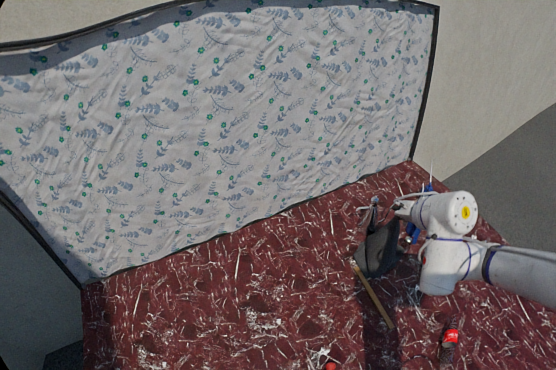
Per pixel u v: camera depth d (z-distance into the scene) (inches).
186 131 34.44
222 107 35.01
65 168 27.21
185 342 32.43
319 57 38.35
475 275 22.81
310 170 50.48
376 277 40.82
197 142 36.35
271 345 33.09
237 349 32.41
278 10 31.09
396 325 34.54
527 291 14.22
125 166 32.00
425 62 49.30
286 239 47.06
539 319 30.82
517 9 69.56
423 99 54.59
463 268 22.83
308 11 33.21
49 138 23.99
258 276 41.53
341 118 46.71
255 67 34.41
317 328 35.04
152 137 32.60
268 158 43.55
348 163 54.65
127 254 39.59
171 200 39.17
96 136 27.77
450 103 75.22
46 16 21.28
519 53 89.51
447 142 87.18
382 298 38.17
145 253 41.05
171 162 35.84
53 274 38.49
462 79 72.28
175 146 34.72
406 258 43.45
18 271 34.20
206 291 39.15
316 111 43.71
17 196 24.39
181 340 32.59
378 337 33.40
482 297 35.66
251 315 36.52
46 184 26.06
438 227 24.25
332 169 52.83
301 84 39.60
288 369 30.39
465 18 57.92
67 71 21.57
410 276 40.73
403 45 44.18
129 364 28.06
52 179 26.30
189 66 30.10
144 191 35.60
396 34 42.17
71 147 26.52
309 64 38.26
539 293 13.02
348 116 47.43
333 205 53.11
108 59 23.86
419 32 44.28
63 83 22.01
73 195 29.62
